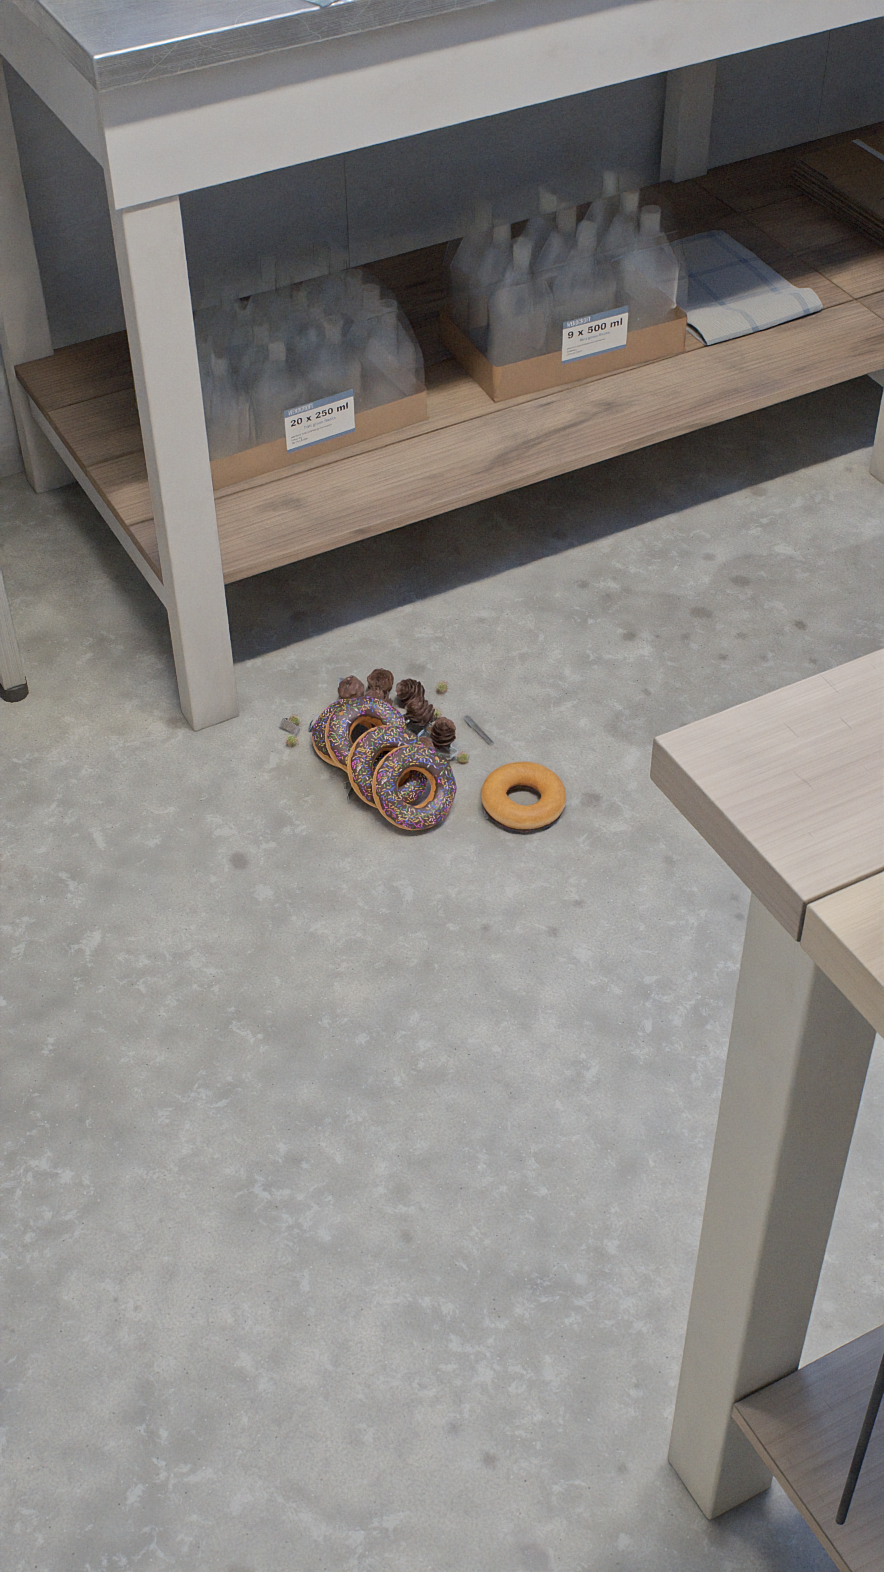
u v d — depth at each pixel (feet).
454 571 8.870
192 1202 6.425
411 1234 6.326
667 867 7.505
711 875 7.471
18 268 8.550
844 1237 6.298
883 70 10.542
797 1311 4.942
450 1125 6.637
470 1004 7.022
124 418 8.515
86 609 8.701
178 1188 6.465
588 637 8.517
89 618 8.655
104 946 7.245
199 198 9.014
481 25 6.634
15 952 7.229
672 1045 6.875
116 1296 6.173
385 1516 5.638
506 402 8.573
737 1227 4.667
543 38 6.786
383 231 9.624
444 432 8.406
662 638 8.506
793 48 10.149
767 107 10.312
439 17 6.537
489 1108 6.687
